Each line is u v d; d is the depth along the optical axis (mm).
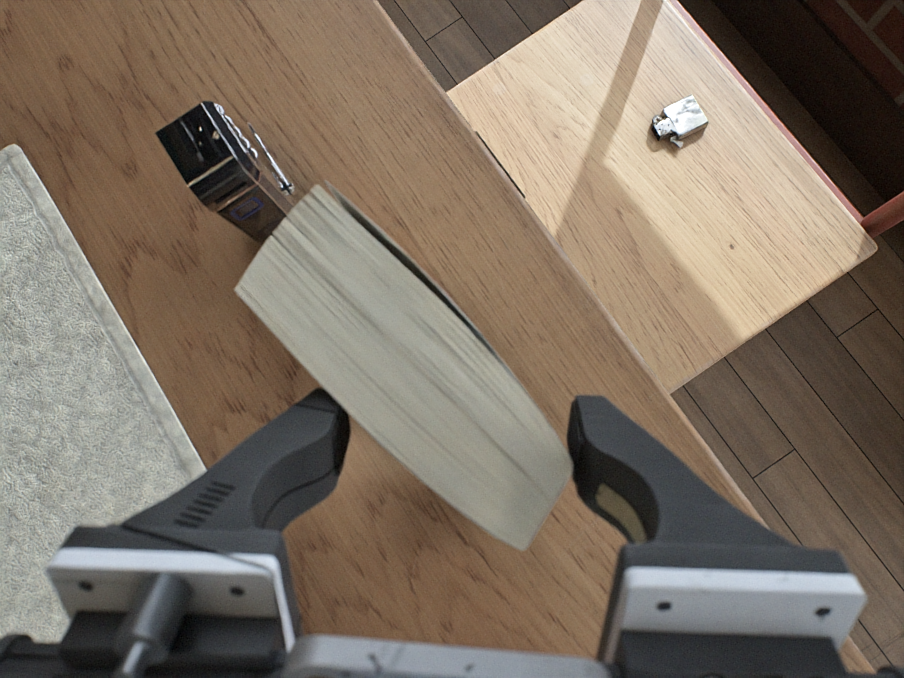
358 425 358
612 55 687
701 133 666
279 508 169
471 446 178
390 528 348
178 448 361
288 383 364
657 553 125
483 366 181
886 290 1075
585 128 677
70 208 392
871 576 1011
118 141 396
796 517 1033
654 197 660
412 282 186
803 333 1075
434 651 108
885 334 1064
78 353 375
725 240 648
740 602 120
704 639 124
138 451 363
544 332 357
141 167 392
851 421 1048
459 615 338
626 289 648
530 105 686
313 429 174
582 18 697
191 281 378
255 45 398
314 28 397
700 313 639
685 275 646
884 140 1020
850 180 1107
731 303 638
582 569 337
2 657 125
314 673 106
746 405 1065
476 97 693
